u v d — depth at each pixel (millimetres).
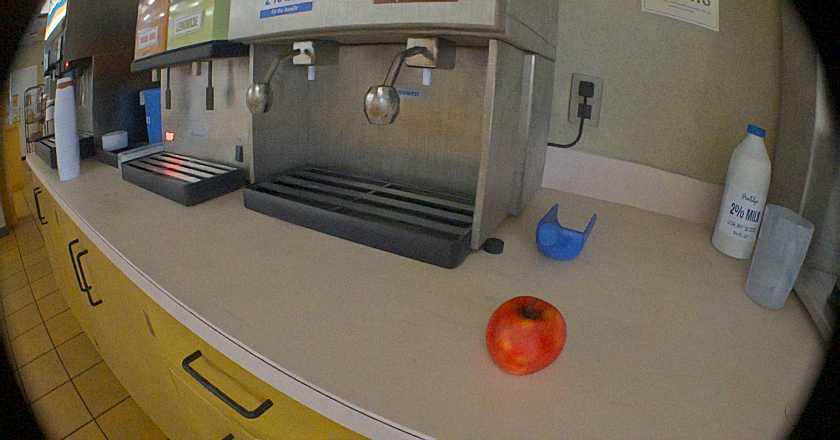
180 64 698
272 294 427
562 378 322
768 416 216
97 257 638
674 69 694
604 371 327
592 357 348
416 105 689
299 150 800
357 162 780
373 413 281
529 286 479
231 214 639
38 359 1063
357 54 709
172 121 864
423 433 264
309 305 414
